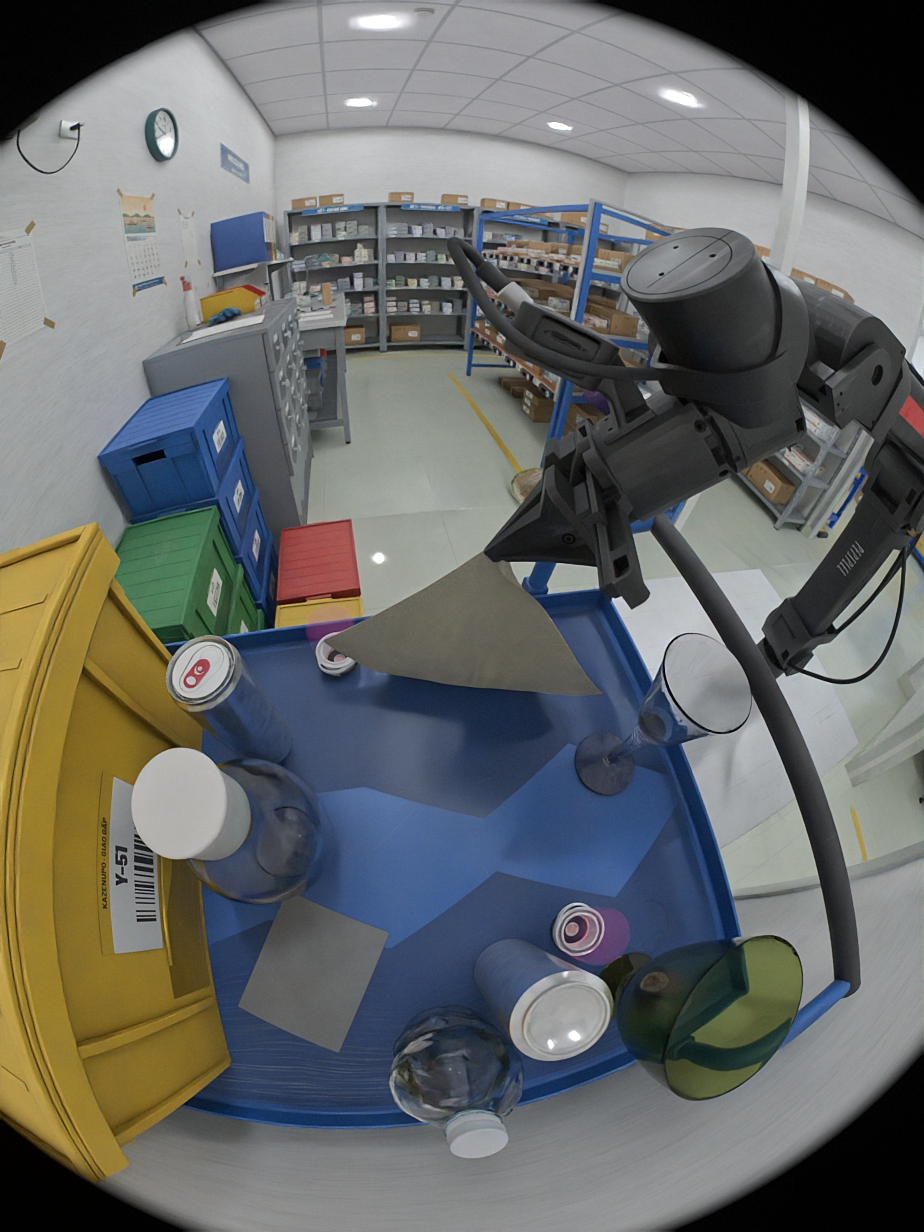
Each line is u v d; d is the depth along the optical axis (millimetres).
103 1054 64
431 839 306
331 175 2135
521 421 2725
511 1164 86
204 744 343
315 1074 168
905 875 166
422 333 4061
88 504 717
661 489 161
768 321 74
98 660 202
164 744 272
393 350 3899
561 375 140
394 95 978
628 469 162
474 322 2864
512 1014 128
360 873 286
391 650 339
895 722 1065
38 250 245
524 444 2487
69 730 162
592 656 421
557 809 322
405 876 286
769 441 122
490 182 2403
